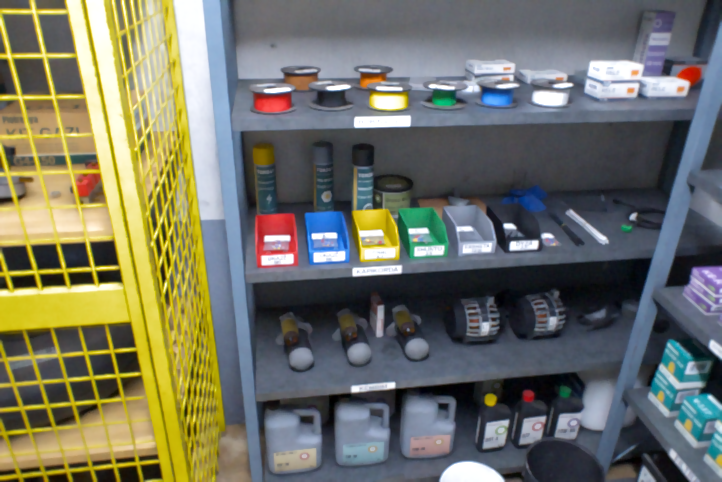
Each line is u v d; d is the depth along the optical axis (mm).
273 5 1581
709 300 1434
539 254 1564
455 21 1677
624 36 1778
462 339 1853
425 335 1887
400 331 1811
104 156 985
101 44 905
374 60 1692
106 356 1423
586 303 2080
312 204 1843
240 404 2211
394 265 1499
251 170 1788
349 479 1884
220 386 2116
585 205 1879
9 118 1337
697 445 1510
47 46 1540
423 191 1915
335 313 1992
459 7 1661
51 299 1093
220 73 1210
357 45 1665
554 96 1397
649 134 1949
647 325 1612
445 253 1534
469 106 1400
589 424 2080
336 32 1639
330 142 1786
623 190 2006
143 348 1176
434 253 1528
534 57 1764
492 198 1917
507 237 1633
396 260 1518
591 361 1782
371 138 1801
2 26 881
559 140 1907
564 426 1992
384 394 2067
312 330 1900
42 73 1568
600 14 1735
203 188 1790
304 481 1873
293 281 1996
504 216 1704
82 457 1334
